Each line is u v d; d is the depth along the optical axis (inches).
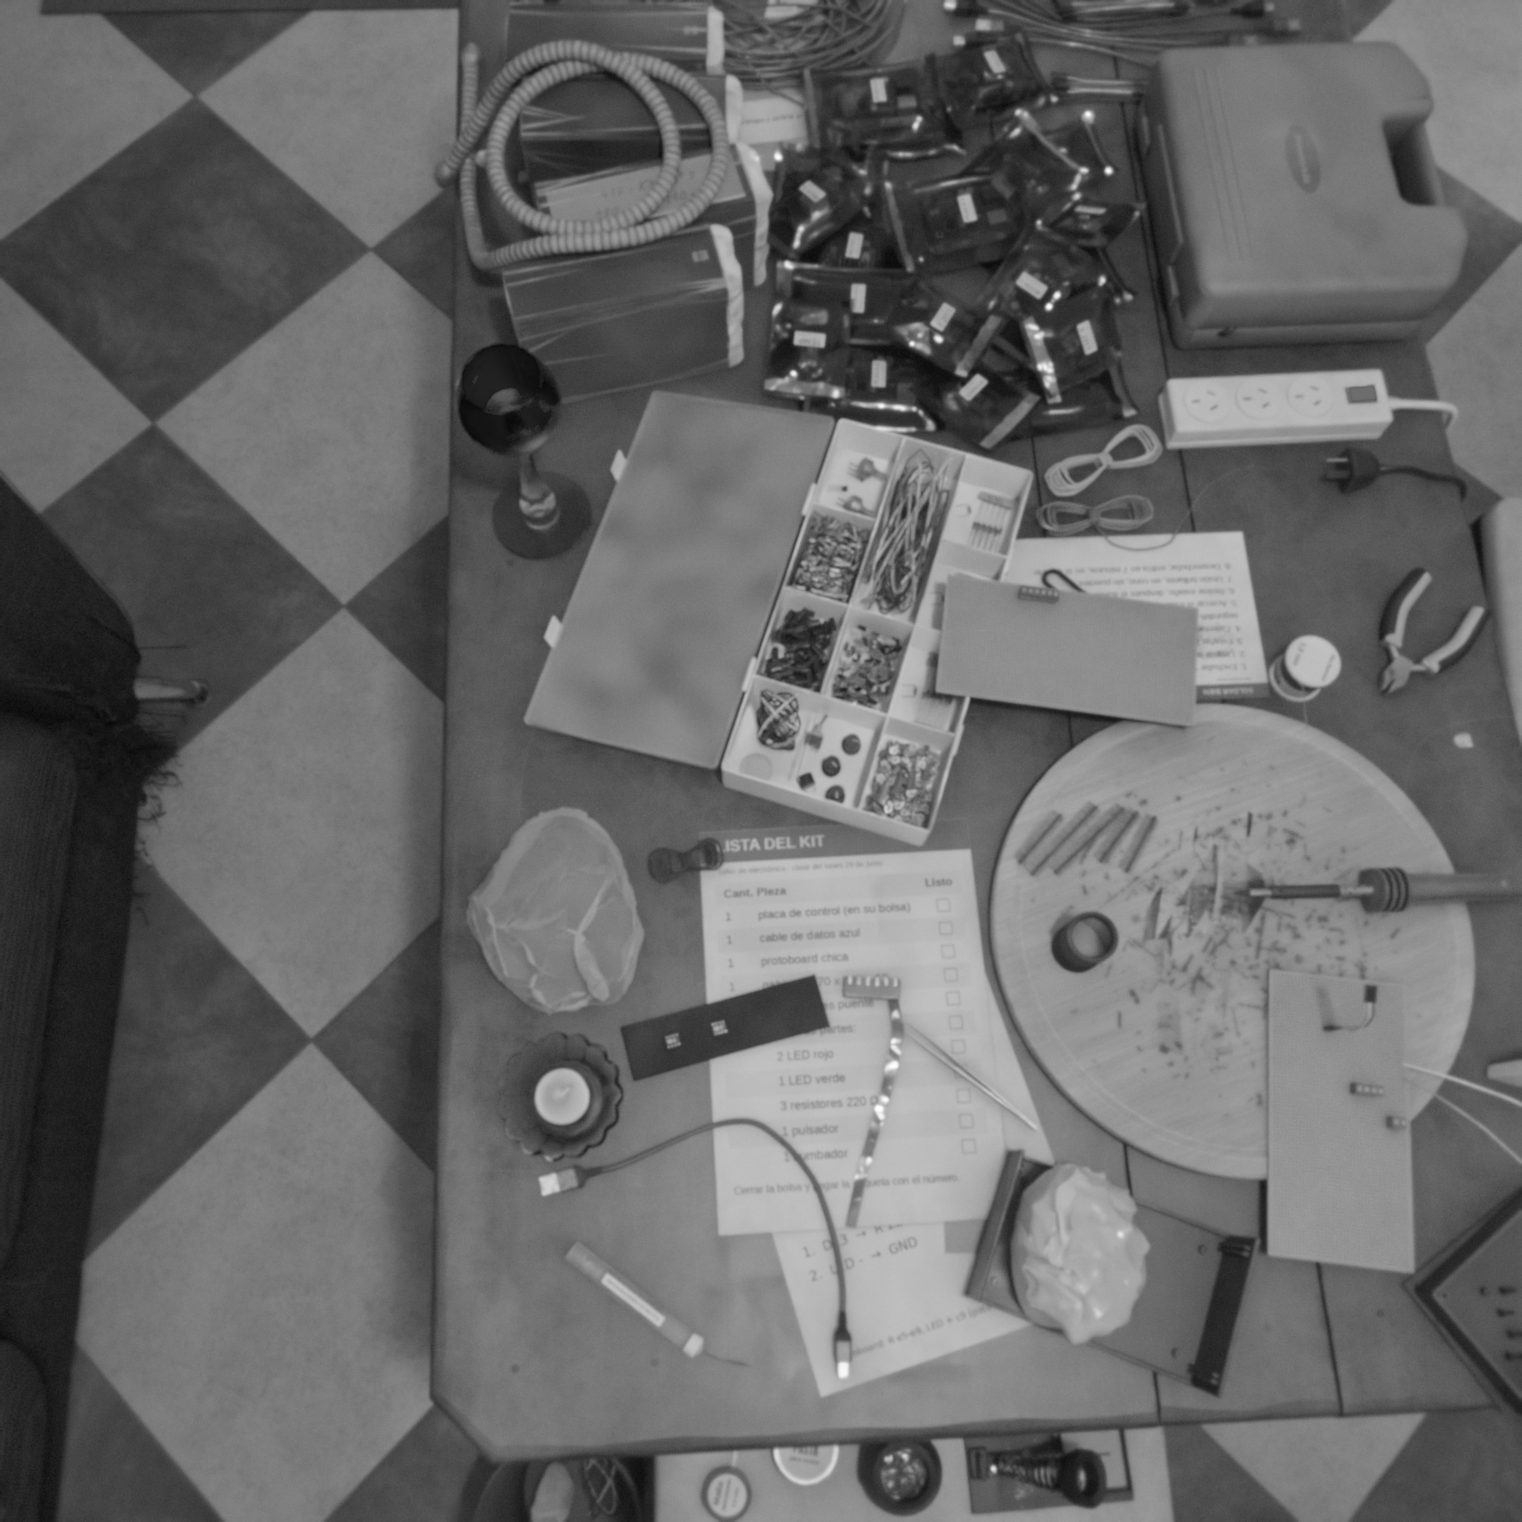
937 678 40.37
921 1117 38.09
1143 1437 45.39
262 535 76.04
